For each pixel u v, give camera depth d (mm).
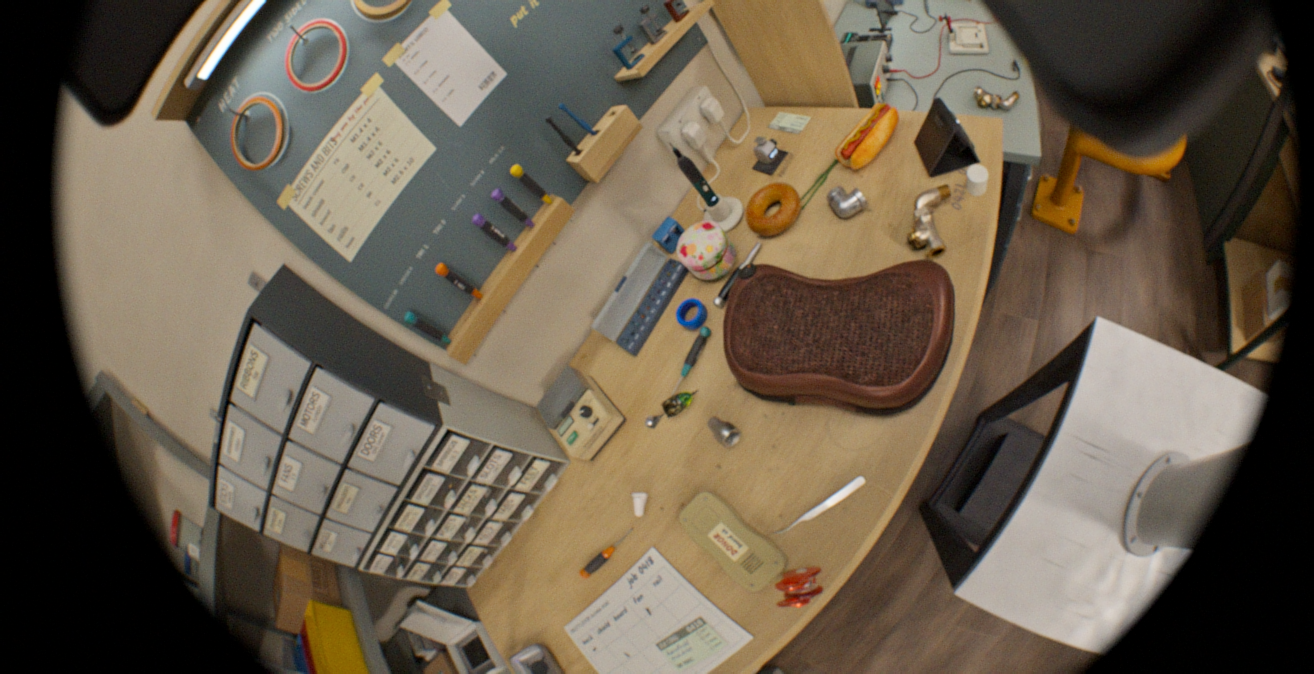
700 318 533
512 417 493
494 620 264
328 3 275
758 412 402
